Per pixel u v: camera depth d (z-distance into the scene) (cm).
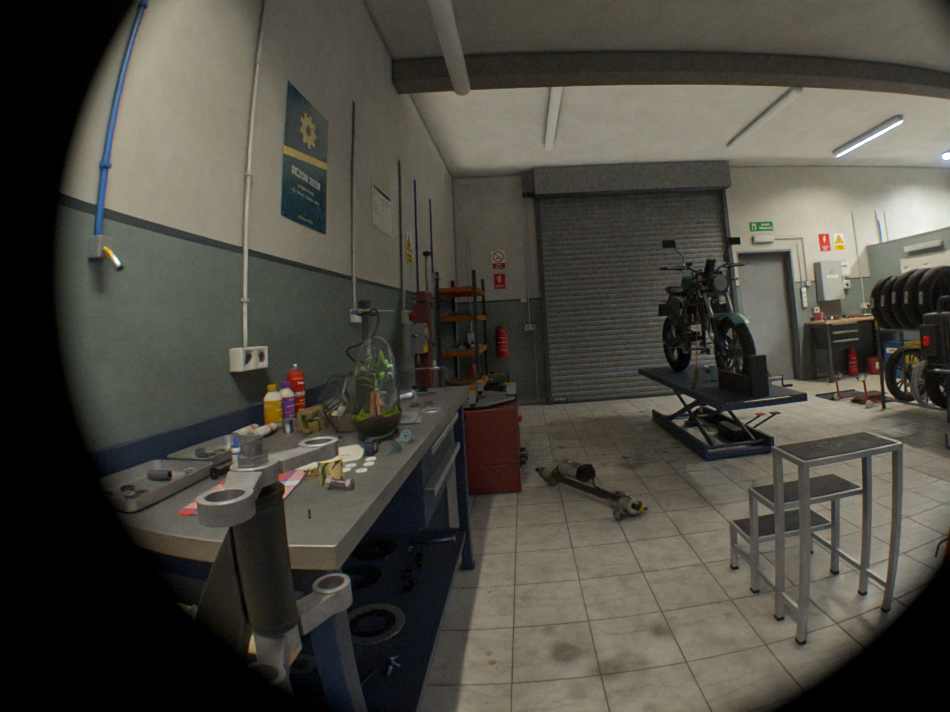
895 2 275.7
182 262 111.0
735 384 321.6
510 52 342.7
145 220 97.3
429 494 130.6
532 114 453.8
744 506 244.3
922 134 534.3
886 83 364.2
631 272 629.5
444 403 172.3
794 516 180.9
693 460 334.8
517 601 172.3
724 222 646.6
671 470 317.5
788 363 647.1
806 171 666.1
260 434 120.5
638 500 269.3
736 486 275.1
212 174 125.1
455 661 136.2
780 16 304.4
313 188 196.2
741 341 317.0
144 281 96.4
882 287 412.8
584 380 605.7
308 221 190.2
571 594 175.3
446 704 114.9
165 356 102.0
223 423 118.6
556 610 164.7
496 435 300.1
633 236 637.2
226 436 113.7
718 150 588.1
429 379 322.4
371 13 281.3
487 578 191.1
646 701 112.5
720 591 166.5
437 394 195.7
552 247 628.6
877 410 411.6
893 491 134.9
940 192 677.3
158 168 101.9
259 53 148.2
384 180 309.3
